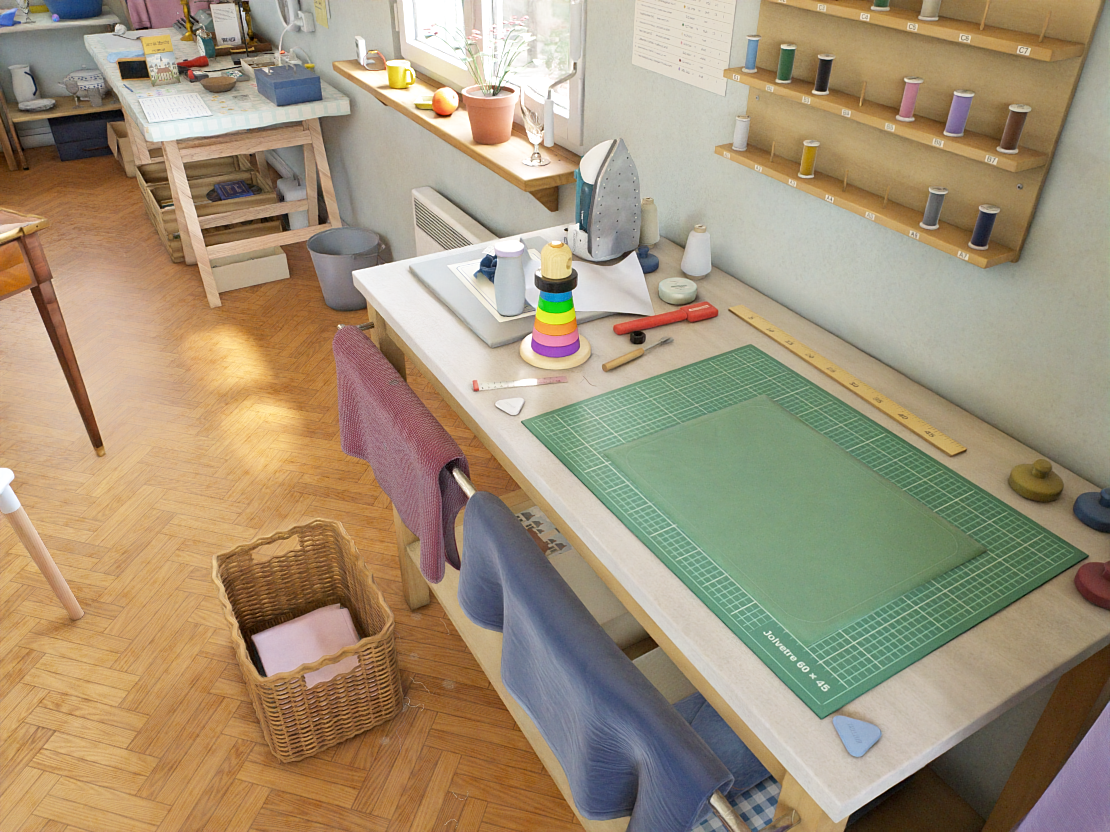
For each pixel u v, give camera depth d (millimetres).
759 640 936
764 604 977
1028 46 1015
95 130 5019
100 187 4666
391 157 3219
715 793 890
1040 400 1210
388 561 2314
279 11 3807
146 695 1957
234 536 2393
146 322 3413
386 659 1806
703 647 932
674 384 1363
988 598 988
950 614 968
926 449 1229
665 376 1382
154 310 3496
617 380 1378
